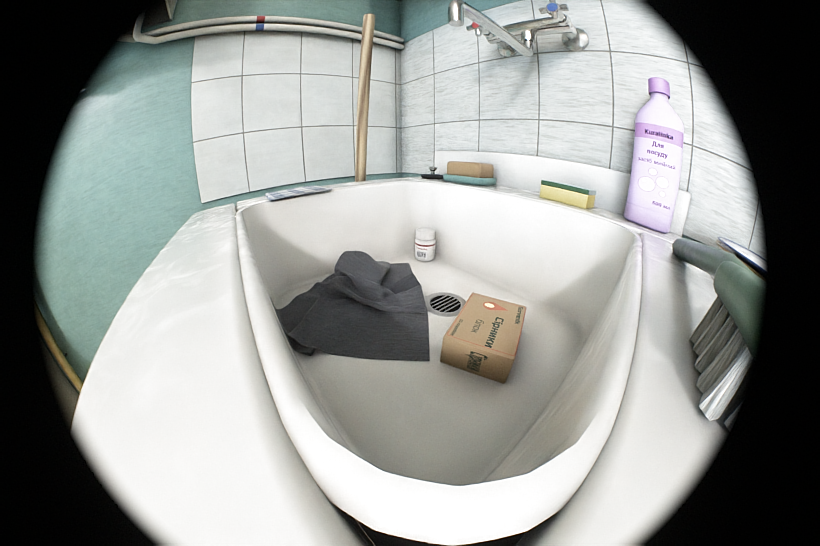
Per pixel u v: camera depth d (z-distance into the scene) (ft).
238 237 0.567
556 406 0.356
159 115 0.961
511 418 0.599
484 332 0.789
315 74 1.559
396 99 2.099
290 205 1.192
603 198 1.051
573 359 0.765
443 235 1.614
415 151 2.230
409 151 2.296
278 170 1.744
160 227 1.280
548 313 1.060
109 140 0.742
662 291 0.273
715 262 0.170
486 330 0.797
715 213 0.508
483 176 1.455
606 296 0.785
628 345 0.193
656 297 0.259
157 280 0.331
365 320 1.041
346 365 0.822
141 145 0.958
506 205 1.190
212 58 1.005
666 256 0.429
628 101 0.725
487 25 0.676
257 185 1.683
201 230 0.659
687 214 0.663
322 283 1.328
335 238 1.414
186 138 1.184
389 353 0.874
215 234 0.593
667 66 0.421
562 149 1.179
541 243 1.078
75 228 0.720
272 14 1.074
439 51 1.554
